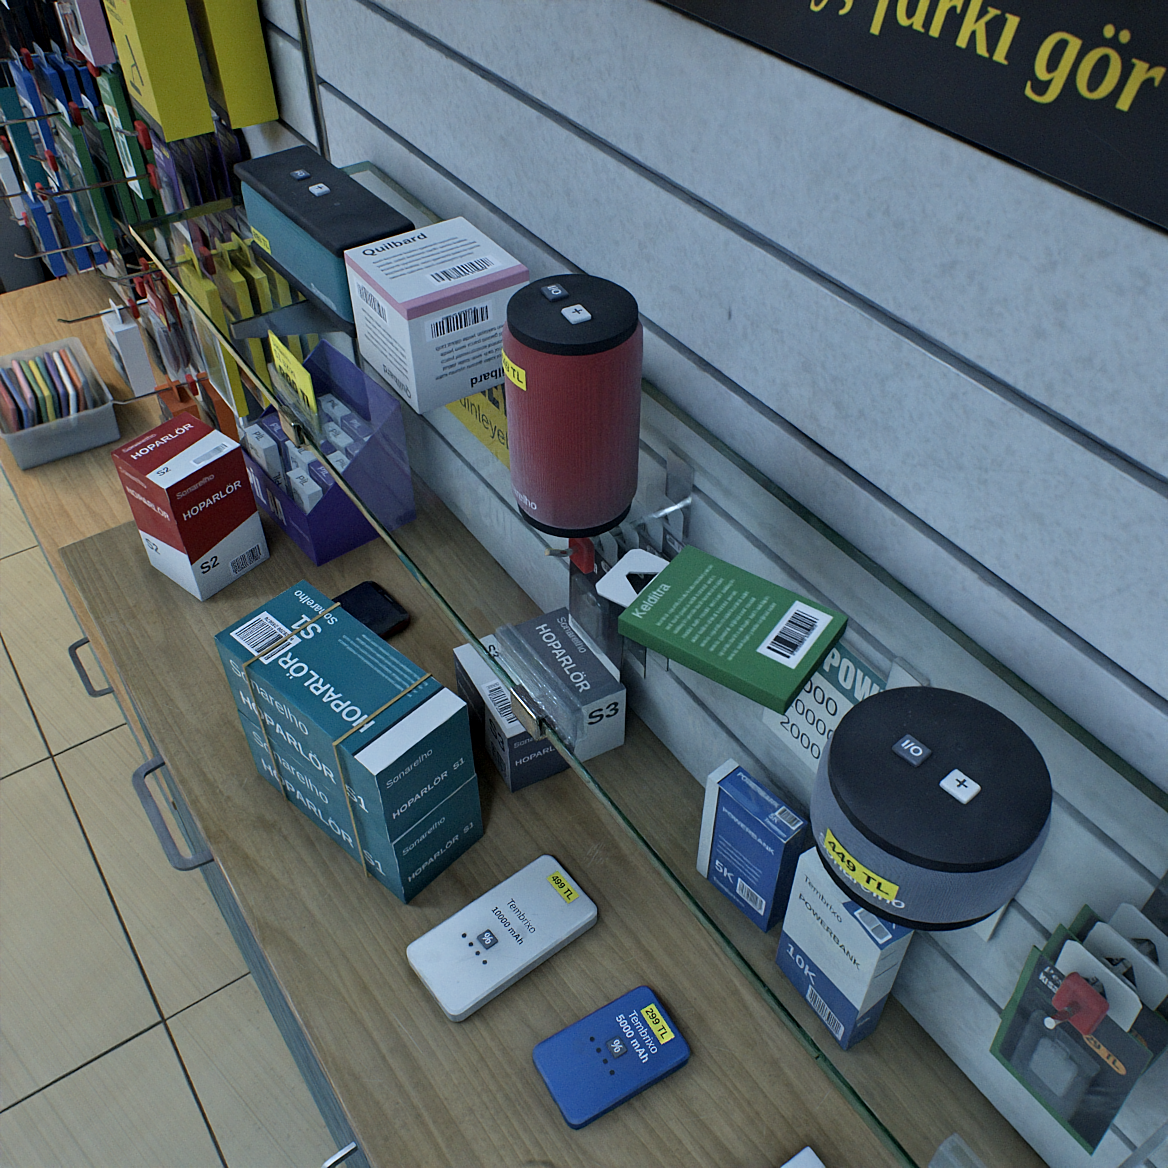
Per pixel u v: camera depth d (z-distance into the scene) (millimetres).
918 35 475
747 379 679
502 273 718
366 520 1170
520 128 783
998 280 497
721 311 674
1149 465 470
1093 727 555
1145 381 456
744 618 592
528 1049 804
